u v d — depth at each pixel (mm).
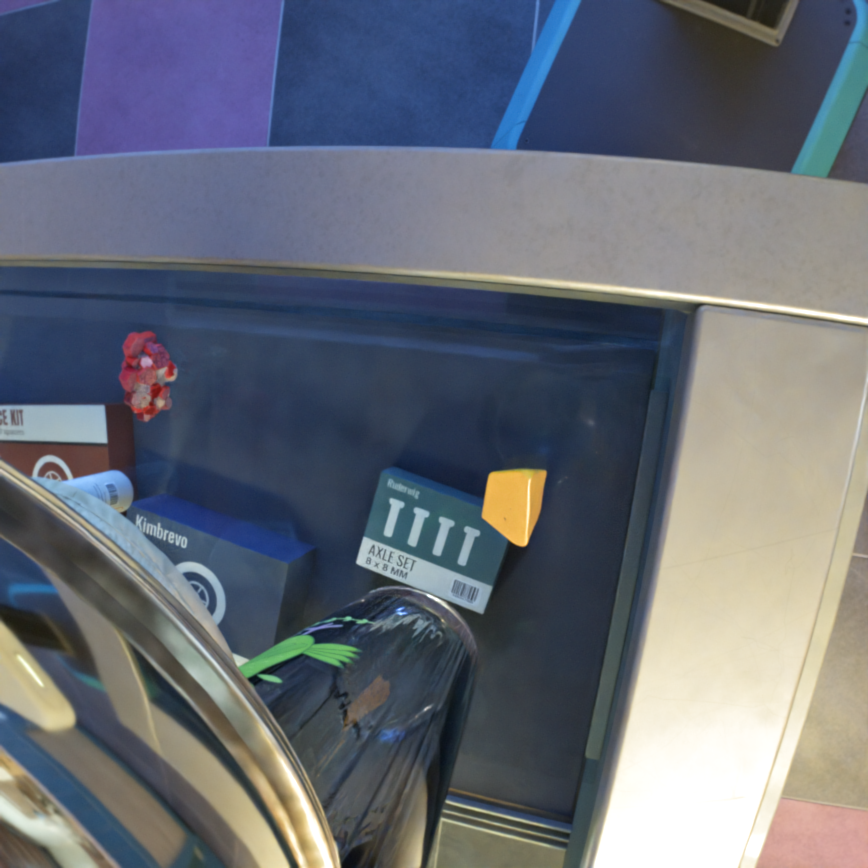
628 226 215
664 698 242
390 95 1141
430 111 1128
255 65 1195
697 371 218
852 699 1114
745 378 214
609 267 219
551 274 225
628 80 795
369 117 1158
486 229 228
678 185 208
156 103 1265
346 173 237
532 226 224
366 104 1155
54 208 275
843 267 199
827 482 213
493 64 1083
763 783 237
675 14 762
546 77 821
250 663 177
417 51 1112
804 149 755
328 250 245
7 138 1383
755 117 763
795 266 203
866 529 1060
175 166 255
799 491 216
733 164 782
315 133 1190
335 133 1180
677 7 759
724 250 208
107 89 1290
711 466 222
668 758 245
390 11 1110
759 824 283
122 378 250
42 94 1337
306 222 245
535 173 220
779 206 201
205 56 1219
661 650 239
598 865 262
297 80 1180
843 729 1128
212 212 255
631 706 246
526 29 1057
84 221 272
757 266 207
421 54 1112
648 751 247
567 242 222
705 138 784
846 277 199
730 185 204
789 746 273
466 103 1109
